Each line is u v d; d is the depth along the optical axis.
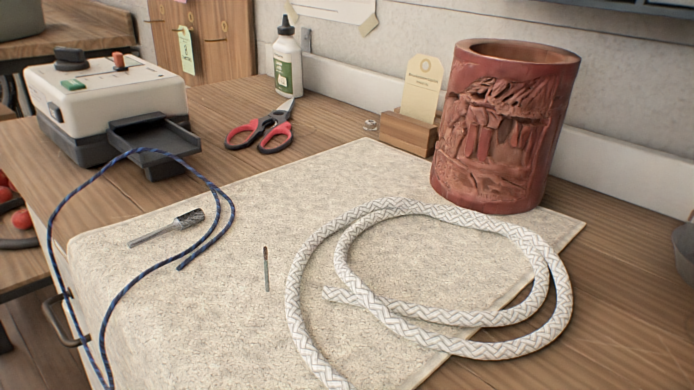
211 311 0.324
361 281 0.327
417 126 0.572
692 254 0.403
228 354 0.290
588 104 0.514
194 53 1.072
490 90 0.406
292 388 0.272
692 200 0.456
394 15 0.661
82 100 0.475
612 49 0.480
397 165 0.550
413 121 0.581
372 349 0.300
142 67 0.570
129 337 0.315
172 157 0.470
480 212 0.457
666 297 0.365
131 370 0.341
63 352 1.409
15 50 1.111
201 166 0.535
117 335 0.338
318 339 0.306
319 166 0.538
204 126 0.646
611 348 0.315
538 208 0.473
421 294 0.349
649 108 0.474
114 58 0.543
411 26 0.646
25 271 1.398
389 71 0.701
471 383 0.285
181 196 0.472
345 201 0.469
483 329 0.326
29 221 1.566
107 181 0.494
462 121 0.438
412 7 0.635
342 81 0.751
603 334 0.327
